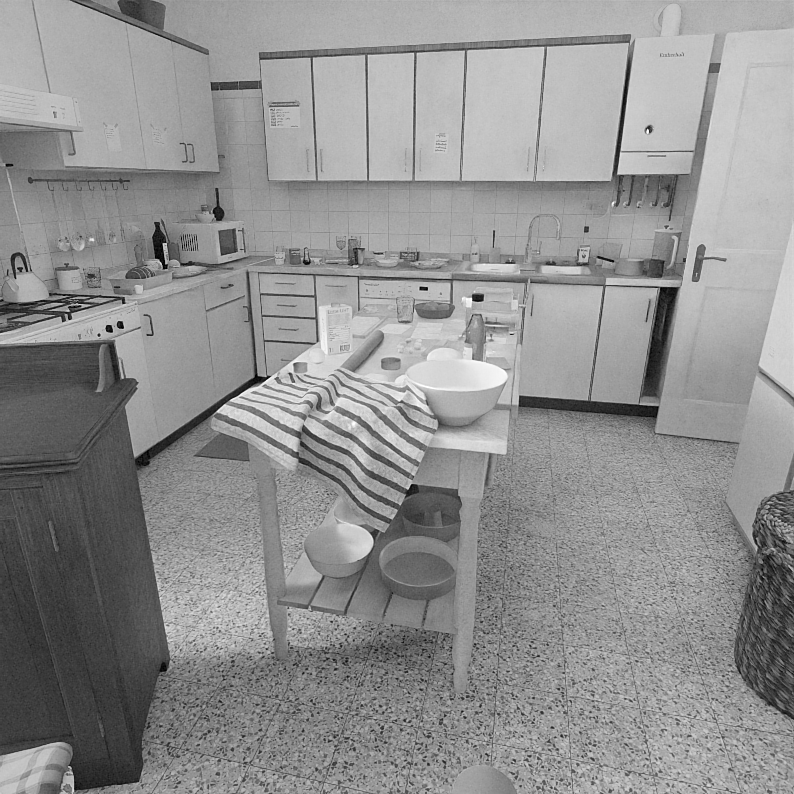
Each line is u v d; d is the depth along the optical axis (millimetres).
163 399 3006
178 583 2105
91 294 2823
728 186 2854
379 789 1391
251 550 2296
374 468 1361
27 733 1303
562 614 1958
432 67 3365
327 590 1712
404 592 1670
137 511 1522
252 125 4043
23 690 1258
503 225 3902
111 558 1304
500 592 2062
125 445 1454
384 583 1732
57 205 2962
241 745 1499
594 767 1444
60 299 2636
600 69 3183
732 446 3217
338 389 1551
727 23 3254
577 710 1601
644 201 3541
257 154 4106
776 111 2689
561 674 1718
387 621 1609
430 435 1316
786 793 1384
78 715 1305
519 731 1539
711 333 3098
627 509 2591
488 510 2581
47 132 2533
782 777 1421
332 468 1413
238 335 3751
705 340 3120
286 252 4283
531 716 1582
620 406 3634
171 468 2955
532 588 2083
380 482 1373
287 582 1746
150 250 3724
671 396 3271
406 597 1676
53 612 1200
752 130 2742
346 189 4052
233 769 1437
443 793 1382
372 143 3587
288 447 1373
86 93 2661
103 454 1292
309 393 1462
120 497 1392
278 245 4309
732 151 2794
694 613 1964
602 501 2656
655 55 3118
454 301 3558
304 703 1620
